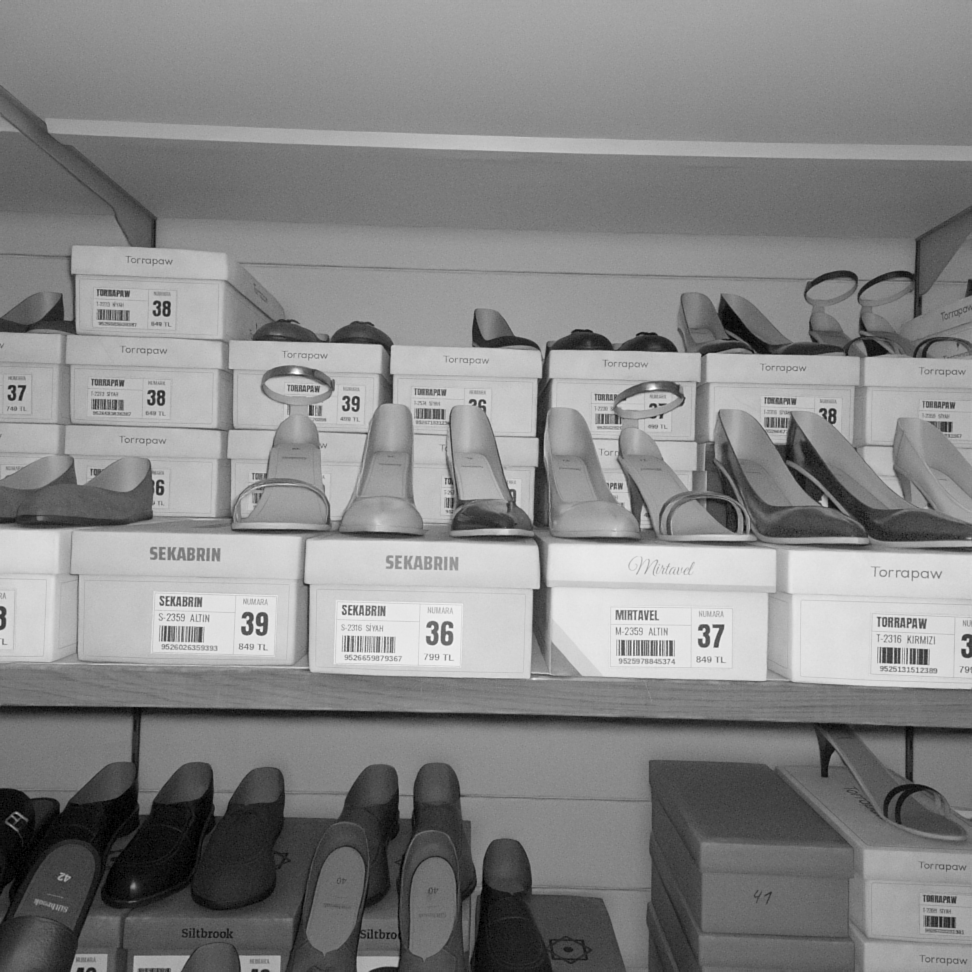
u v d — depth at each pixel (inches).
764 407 39.04
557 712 25.85
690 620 25.87
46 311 49.07
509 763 50.97
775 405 39.04
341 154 39.19
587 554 25.72
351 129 37.73
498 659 25.20
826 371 38.91
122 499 31.18
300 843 46.68
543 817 50.96
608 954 44.26
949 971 38.70
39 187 46.58
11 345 38.63
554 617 25.85
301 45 30.84
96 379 38.76
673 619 25.86
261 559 26.03
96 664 26.19
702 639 25.87
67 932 34.81
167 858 40.91
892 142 37.91
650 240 51.39
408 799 50.89
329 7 28.41
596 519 27.39
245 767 50.81
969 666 25.77
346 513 28.24
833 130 36.77
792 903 38.94
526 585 25.09
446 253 51.25
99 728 50.75
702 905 38.95
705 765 49.94
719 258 51.42
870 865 38.74
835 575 25.63
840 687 25.95
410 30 29.62
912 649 25.75
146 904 39.06
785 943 38.65
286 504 31.50
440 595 25.22
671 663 25.85
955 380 39.03
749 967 38.68
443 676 25.20
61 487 28.92
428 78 32.94
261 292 45.00
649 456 35.73
